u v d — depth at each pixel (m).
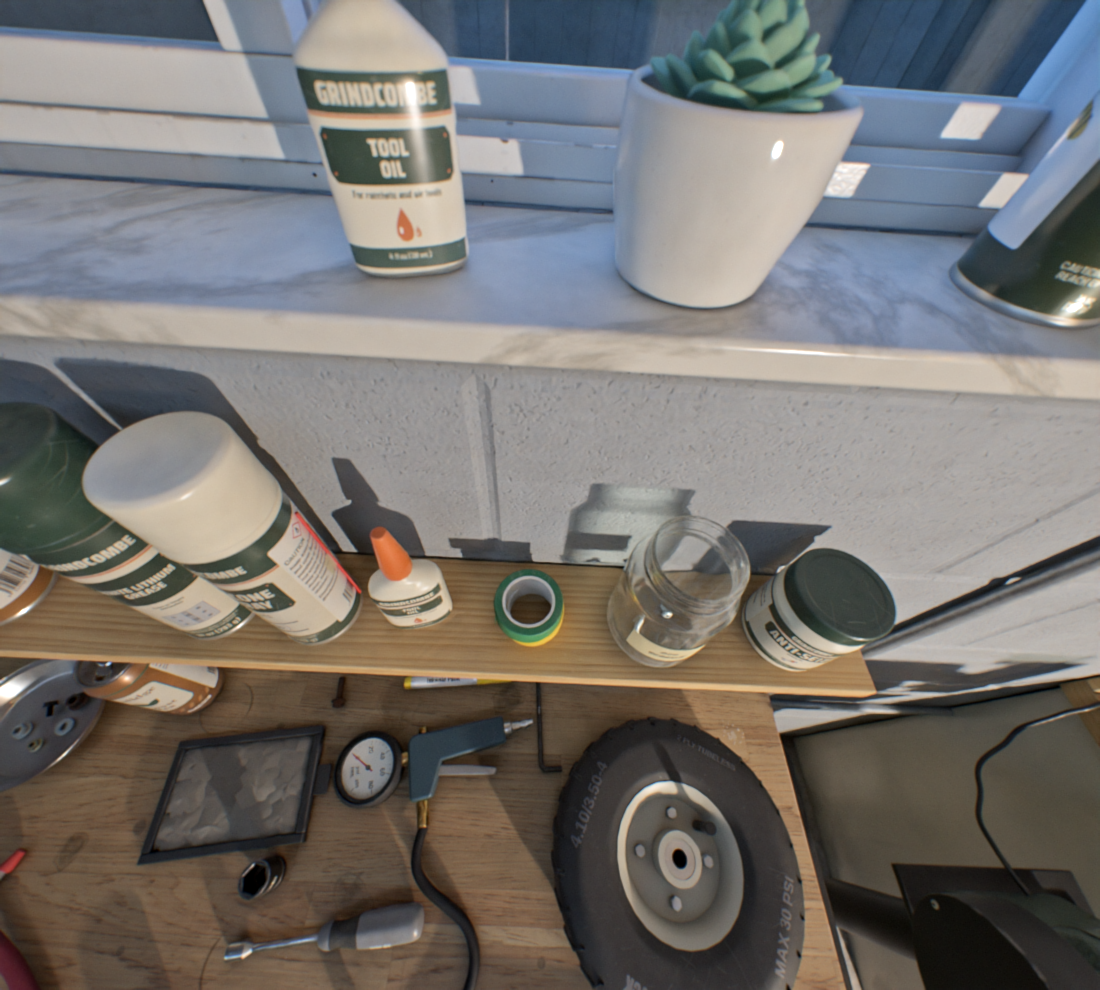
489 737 0.513
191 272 0.180
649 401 0.224
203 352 0.211
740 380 0.212
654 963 0.370
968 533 0.322
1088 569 0.327
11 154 0.226
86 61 0.199
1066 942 0.399
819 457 0.256
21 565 0.331
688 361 0.176
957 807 0.846
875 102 0.225
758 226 0.146
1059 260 0.171
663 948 0.379
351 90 0.133
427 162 0.153
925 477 0.268
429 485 0.295
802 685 0.333
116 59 0.199
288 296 0.172
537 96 0.228
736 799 0.443
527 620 0.354
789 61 0.132
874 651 0.525
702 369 0.179
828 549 0.307
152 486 0.180
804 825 0.596
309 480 0.295
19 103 0.213
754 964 0.372
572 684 0.575
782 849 0.420
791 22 0.127
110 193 0.223
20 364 0.219
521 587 0.349
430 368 0.215
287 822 0.467
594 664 0.335
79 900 0.430
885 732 1.023
